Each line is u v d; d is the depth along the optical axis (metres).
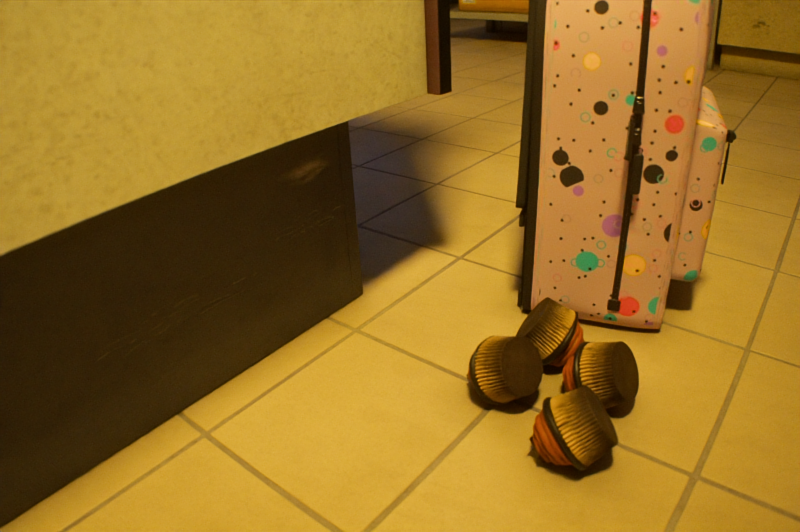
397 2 0.550
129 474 0.488
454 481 0.470
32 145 0.334
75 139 0.355
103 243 0.452
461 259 0.803
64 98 0.341
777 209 0.893
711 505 0.423
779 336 0.602
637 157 0.531
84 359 0.464
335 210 0.655
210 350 0.569
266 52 0.452
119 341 0.486
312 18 0.477
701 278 0.720
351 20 0.512
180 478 0.484
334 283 0.687
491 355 0.521
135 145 0.389
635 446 0.487
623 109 0.522
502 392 0.518
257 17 0.435
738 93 1.620
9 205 0.333
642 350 0.602
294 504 0.459
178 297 0.523
